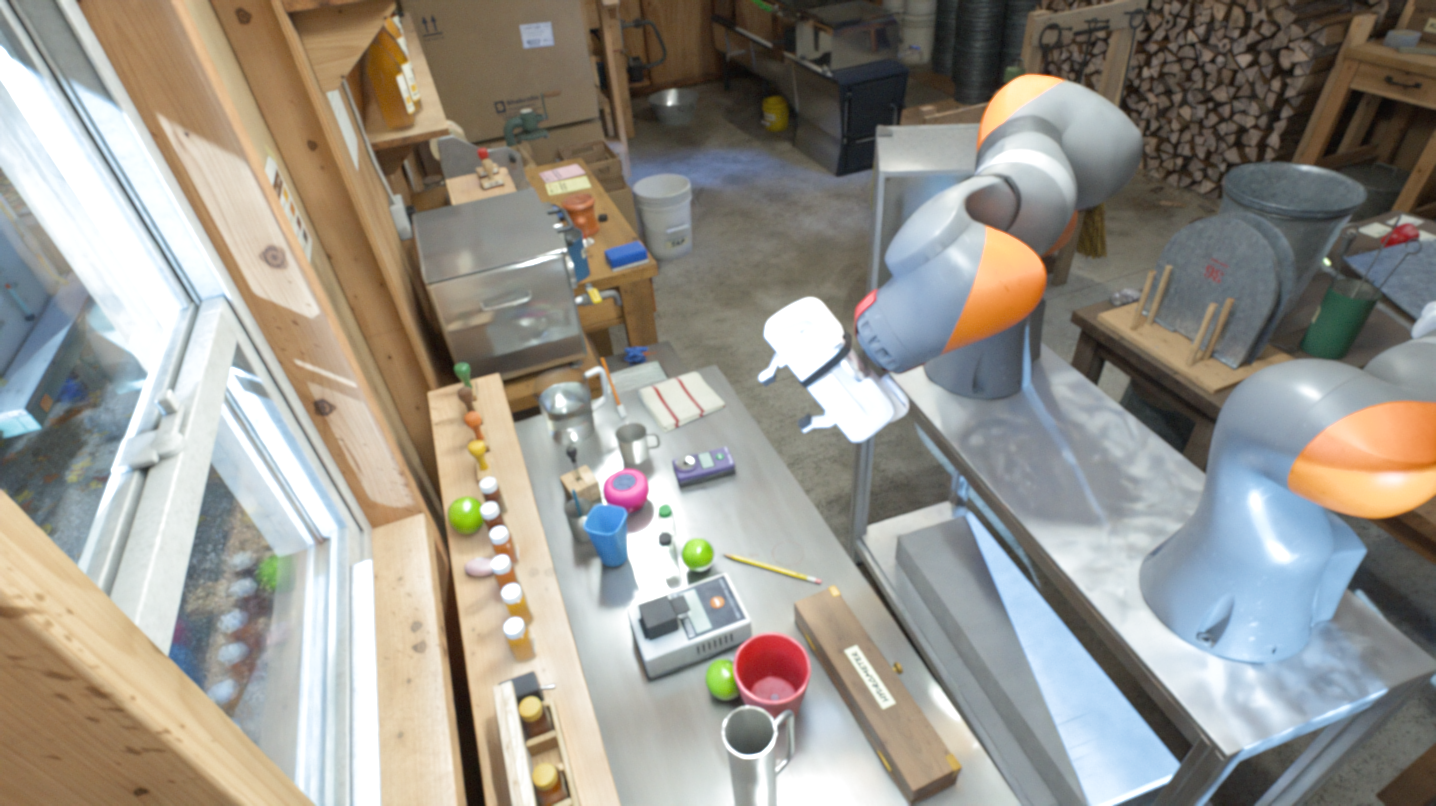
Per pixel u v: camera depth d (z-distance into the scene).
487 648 0.998
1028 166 0.905
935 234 0.799
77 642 0.278
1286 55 3.528
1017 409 1.599
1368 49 3.288
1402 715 1.876
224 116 0.709
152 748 0.314
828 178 4.715
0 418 2.521
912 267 0.821
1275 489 1.033
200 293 0.765
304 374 0.887
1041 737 1.655
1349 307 1.749
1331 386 0.917
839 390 0.938
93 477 3.001
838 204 4.413
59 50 0.617
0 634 0.257
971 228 0.811
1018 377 1.626
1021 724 1.710
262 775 0.383
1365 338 1.894
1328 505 0.927
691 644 1.096
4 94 0.643
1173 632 1.166
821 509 2.566
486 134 3.785
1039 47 2.730
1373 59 3.251
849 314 3.492
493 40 3.569
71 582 0.285
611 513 1.272
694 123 5.712
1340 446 0.889
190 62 0.676
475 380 1.454
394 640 0.906
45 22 0.604
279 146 1.277
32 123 0.638
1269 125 3.694
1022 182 0.887
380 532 1.047
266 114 1.244
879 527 2.289
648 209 3.852
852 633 1.092
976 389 1.641
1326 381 0.924
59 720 0.288
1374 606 2.115
